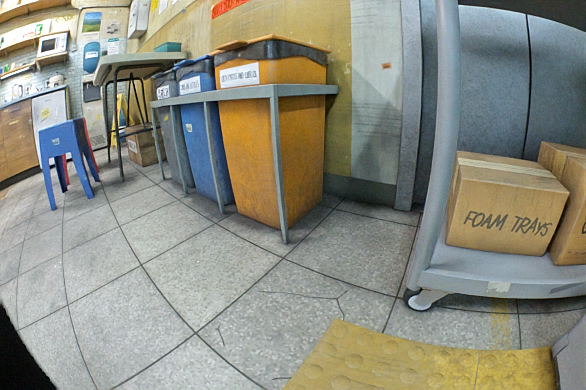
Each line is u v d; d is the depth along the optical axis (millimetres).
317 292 425
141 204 734
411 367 230
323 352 278
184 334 269
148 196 811
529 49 466
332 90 731
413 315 343
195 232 610
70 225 451
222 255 524
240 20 911
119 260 404
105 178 962
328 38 739
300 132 645
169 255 485
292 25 791
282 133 572
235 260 511
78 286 241
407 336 297
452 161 249
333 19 710
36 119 780
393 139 725
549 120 477
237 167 664
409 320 333
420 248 293
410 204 737
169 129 871
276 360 259
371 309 373
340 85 766
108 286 301
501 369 158
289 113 584
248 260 517
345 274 479
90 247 400
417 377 207
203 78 640
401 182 735
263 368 239
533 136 522
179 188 920
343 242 601
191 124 747
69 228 432
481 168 370
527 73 486
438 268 321
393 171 752
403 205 750
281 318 353
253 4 853
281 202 557
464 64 593
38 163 844
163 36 1342
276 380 219
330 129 830
